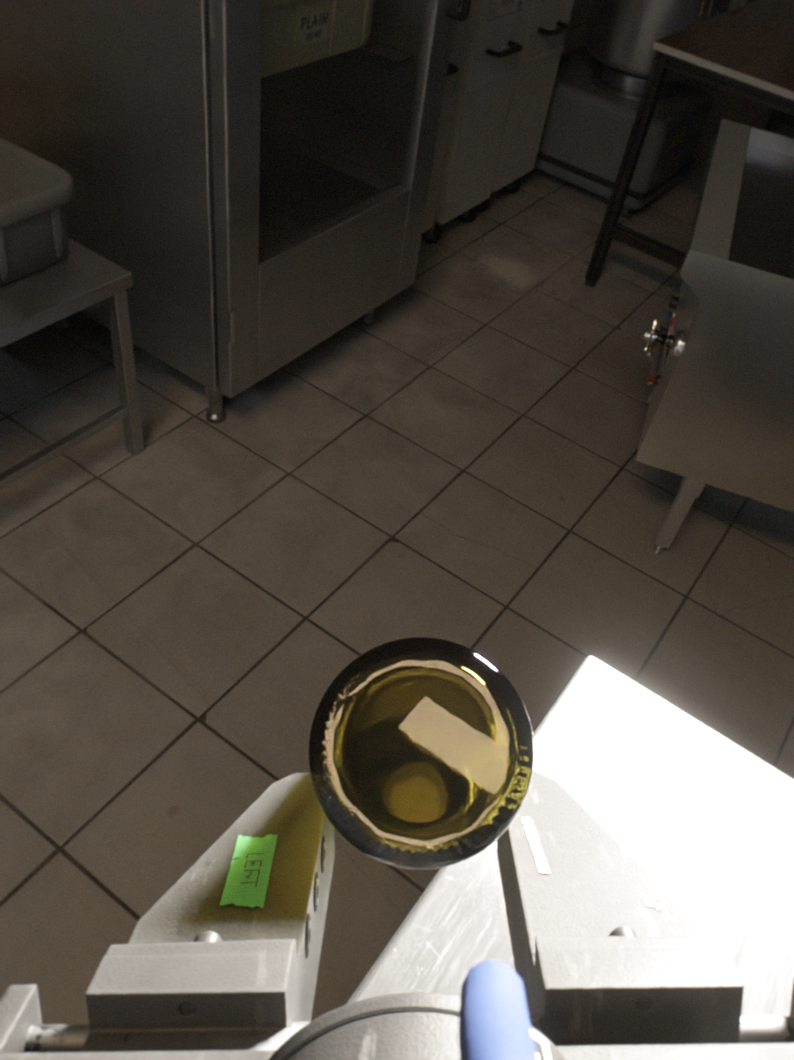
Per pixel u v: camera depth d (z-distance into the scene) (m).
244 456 2.019
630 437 2.286
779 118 3.648
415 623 1.751
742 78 2.219
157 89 1.538
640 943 0.157
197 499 1.902
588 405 2.358
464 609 1.795
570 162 3.169
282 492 1.955
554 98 3.073
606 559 1.958
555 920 0.172
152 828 1.386
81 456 1.941
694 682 1.750
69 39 1.596
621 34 2.857
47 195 1.512
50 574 1.703
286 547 1.842
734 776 0.562
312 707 1.582
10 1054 0.141
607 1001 0.147
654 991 0.146
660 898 0.178
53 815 1.377
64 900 1.292
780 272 1.541
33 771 1.422
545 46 2.751
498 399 2.318
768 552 2.053
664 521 1.940
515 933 0.191
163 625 1.659
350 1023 0.129
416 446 2.134
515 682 1.686
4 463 1.892
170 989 0.146
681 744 0.574
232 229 1.645
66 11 1.561
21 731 1.467
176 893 0.182
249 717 1.549
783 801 0.555
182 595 1.715
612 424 2.314
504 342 2.514
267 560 1.809
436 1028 0.126
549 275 2.830
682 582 1.942
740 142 1.869
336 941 1.308
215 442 2.038
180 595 1.714
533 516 2.020
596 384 2.434
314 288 1.984
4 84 1.773
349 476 2.024
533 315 2.641
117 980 0.149
